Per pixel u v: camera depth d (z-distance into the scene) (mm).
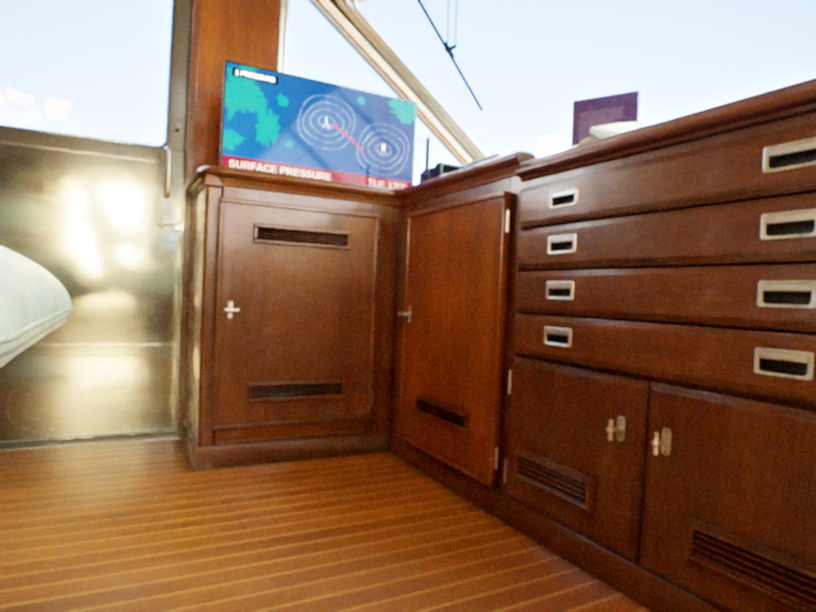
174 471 1627
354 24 2228
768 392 803
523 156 1345
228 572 1057
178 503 1386
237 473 1638
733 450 842
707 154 893
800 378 757
